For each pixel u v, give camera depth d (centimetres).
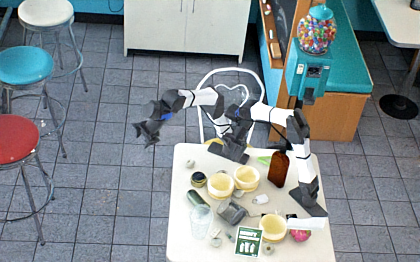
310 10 319.2
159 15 444.0
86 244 334.9
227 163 285.7
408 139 427.7
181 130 412.3
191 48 464.2
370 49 510.5
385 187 389.9
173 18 446.0
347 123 407.9
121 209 355.8
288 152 295.4
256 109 256.3
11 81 333.7
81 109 418.8
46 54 352.2
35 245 331.2
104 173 375.9
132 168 381.4
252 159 289.4
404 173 401.4
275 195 273.3
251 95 448.3
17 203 351.8
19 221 342.3
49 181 366.8
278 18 399.4
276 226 259.0
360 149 415.0
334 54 410.4
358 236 357.4
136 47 462.1
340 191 383.5
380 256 347.9
